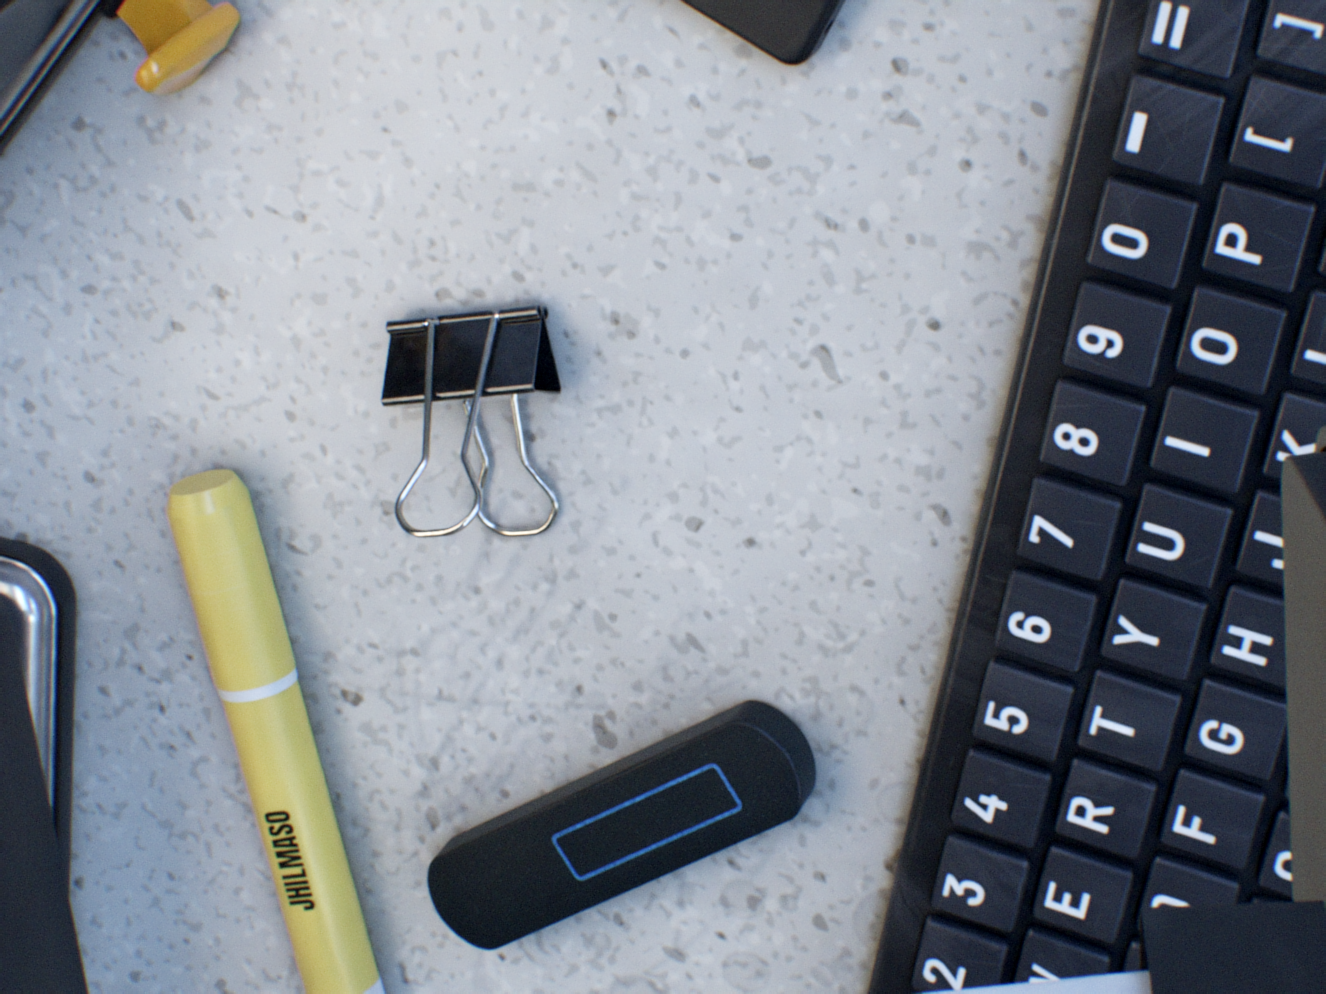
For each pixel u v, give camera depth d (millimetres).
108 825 691
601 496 619
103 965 707
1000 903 602
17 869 161
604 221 596
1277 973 95
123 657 673
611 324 604
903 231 577
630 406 609
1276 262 537
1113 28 536
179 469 650
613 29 581
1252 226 536
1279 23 521
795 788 616
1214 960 96
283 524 646
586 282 602
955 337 581
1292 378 548
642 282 598
